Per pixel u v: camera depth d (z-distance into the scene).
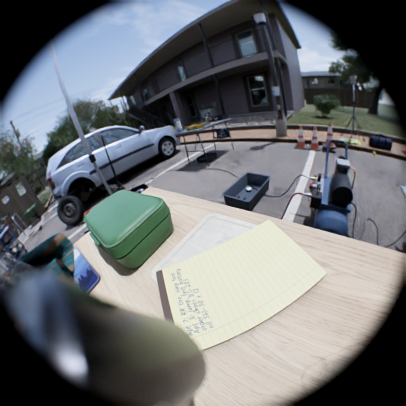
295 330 0.109
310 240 0.192
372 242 0.751
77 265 0.272
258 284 0.161
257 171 2.225
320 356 0.076
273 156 2.551
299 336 0.102
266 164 2.348
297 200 1.466
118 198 0.325
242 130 4.631
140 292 0.201
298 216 1.289
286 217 1.331
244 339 0.120
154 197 0.277
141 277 0.224
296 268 0.159
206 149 3.961
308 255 0.166
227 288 0.169
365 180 1.309
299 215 1.294
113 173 2.838
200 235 0.267
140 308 0.178
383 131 2.311
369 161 1.588
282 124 2.958
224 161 2.894
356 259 0.136
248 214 0.281
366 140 2.046
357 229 0.909
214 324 0.136
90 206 3.033
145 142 3.518
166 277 0.204
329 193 0.871
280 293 0.142
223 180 2.262
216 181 2.293
